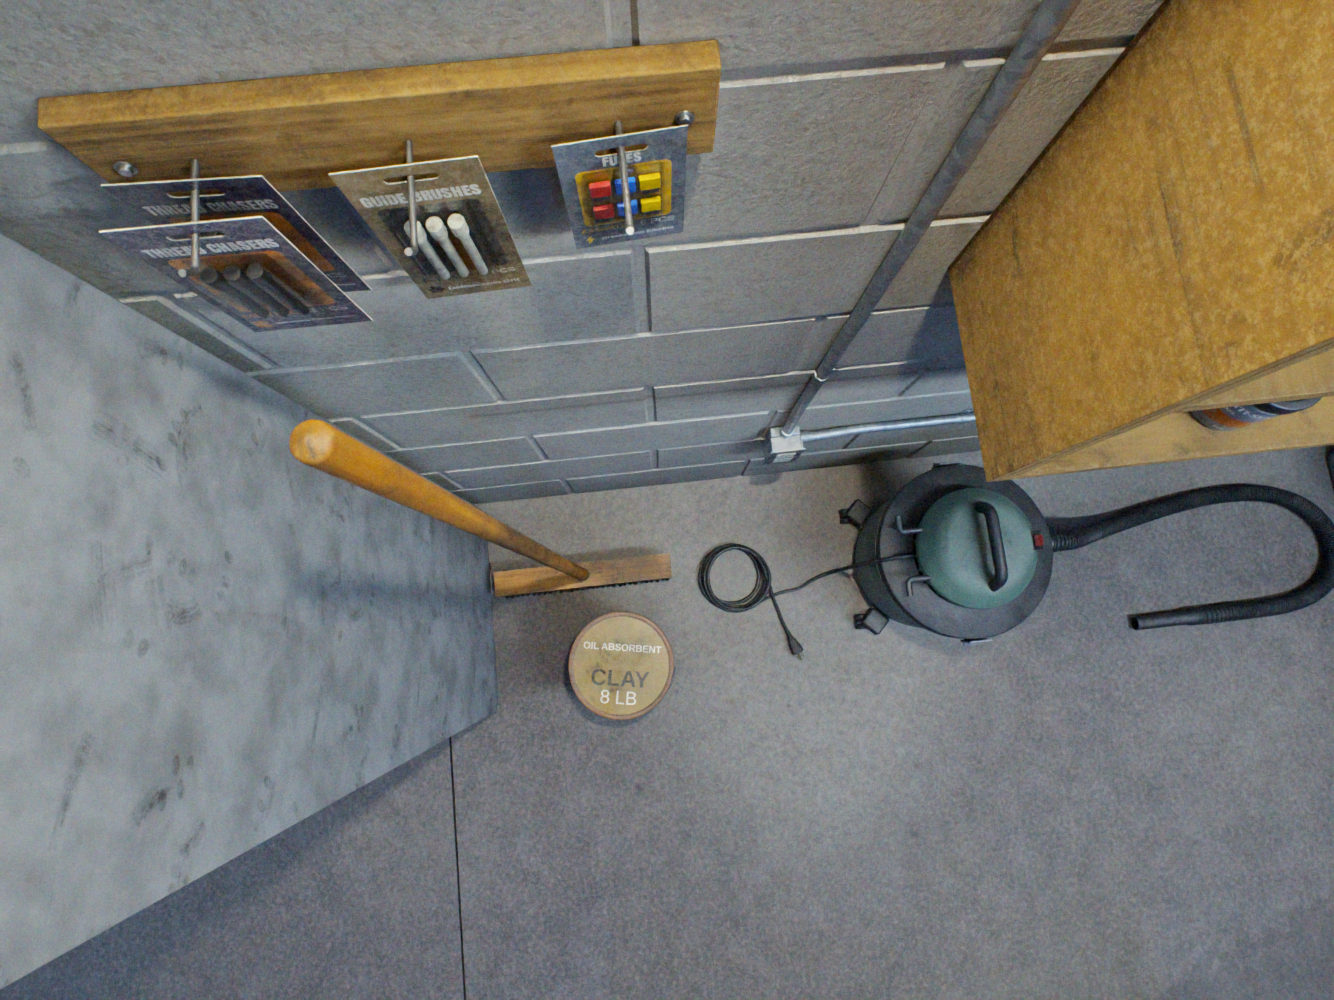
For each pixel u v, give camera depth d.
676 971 1.678
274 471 0.823
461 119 0.440
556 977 1.673
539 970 1.675
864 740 1.767
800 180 0.581
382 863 1.707
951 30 0.441
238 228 0.440
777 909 1.702
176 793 0.609
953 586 1.400
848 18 0.423
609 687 1.555
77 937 0.498
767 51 0.441
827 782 1.750
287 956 1.672
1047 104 0.521
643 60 0.421
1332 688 1.802
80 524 0.538
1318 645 1.818
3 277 0.494
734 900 1.704
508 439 1.260
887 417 1.405
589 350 0.892
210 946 1.674
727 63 0.447
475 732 1.757
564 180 0.476
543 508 1.848
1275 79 0.366
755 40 0.432
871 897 1.709
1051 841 1.735
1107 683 1.796
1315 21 0.342
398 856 1.710
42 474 0.509
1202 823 1.746
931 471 1.519
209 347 0.764
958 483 1.502
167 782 0.600
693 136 0.479
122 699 0.561
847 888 1.712
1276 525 1.866
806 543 1.842
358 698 0.978
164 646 0.613
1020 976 1.686
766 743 1.762
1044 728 1.777
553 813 1.730
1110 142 0.493
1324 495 1.881
